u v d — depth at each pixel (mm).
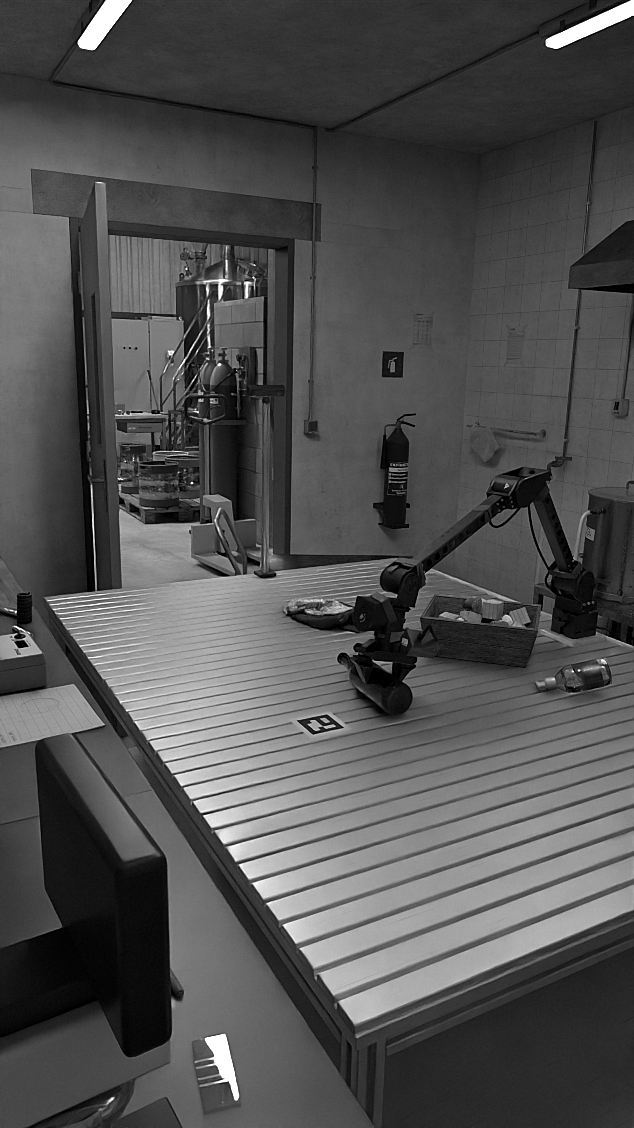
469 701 1793
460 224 4802
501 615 2133
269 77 3529
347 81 3559
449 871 1191
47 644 1778
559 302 4332
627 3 2596
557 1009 1671
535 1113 1437
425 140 4478
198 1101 692
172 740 1581
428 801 1380
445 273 4830
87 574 4224
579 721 1703
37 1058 348
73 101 3701
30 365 3870
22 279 3769
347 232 4476
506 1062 1541
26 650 1542
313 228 4359
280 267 4430
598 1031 1617
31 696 1500
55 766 385
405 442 4782
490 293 4799
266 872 1180
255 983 824
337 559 3713
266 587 2657
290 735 1622
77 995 361
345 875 1182
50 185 3733
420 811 1360
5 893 954
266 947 1830
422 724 1674
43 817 411
